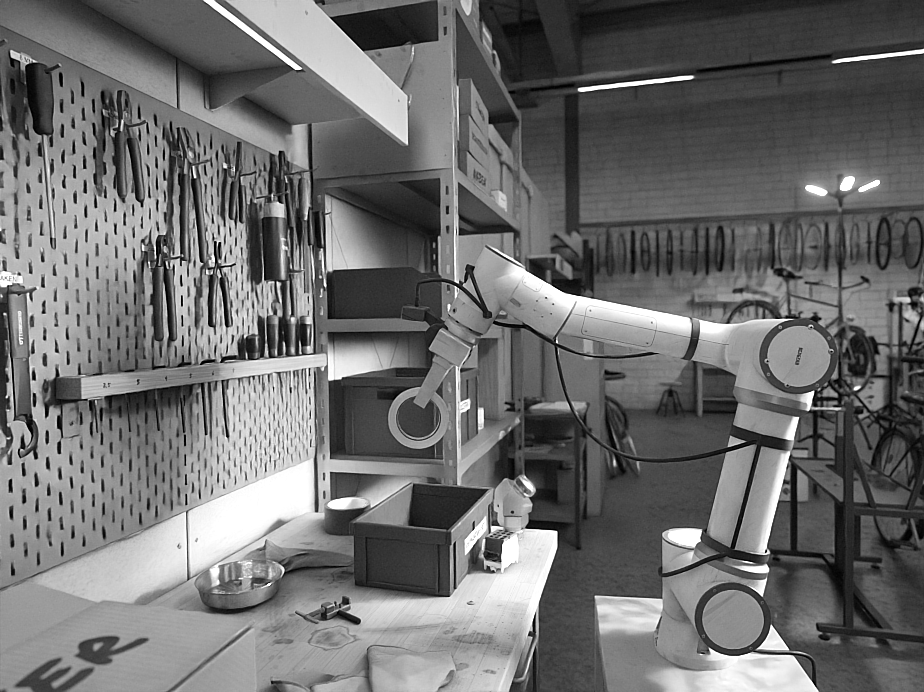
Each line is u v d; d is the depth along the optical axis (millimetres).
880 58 8482
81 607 620
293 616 1023
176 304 1157
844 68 8705
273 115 1504
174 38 1103
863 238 8694
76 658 525
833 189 8778
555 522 4166
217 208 1299
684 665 1109
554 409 3712
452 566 1098
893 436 3721
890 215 8599
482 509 1267
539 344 4372
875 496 2699
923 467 2484
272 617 1020
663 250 9405
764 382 970
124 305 1039
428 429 1658
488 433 2044
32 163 881
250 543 1403
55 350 932
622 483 5159
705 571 996
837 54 7329
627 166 9515
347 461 1661
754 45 9006
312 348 1648
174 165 1154
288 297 1468
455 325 1070
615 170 9563
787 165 8926
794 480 3423
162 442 1121
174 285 1176
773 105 8956
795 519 3426
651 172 9424
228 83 1256
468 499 1370
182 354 1172
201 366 1149
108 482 1005
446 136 1560
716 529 1007
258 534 1433
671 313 9396
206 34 1089
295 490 1592
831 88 8754
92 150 979
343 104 1440
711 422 8245
